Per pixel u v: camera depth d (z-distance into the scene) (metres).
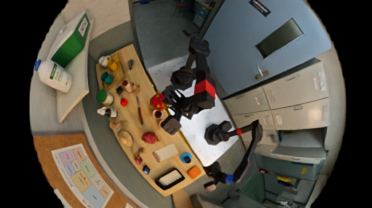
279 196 0.896
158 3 1.969
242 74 1.044
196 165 0.610
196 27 2.039
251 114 1.217
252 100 1.097
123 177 0.311
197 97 0.228
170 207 0.411
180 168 0.576
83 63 0.140
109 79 0.488
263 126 1.069
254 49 0.697
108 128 0.458
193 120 0.759
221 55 1.152
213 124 0.791
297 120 0.512
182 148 0.608
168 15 1.899
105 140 0.364
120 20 0.356
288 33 0.363
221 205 1.192
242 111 1.376
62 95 0.096
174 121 0.248
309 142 0.351
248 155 0.319
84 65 0.142
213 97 0.238
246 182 1.653
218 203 1.250
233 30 0.743
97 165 0.192
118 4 0.210
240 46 0.821
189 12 2.184
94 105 0.386
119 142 0.495
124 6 0.259
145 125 0.570
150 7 1.824
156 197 0.409
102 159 0.256
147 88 0.613
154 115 0.569
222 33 0.890
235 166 1.633
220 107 0.849
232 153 1.659
